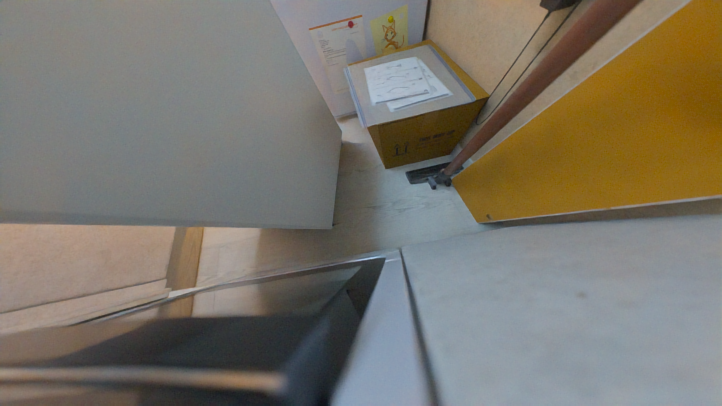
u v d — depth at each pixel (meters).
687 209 0.244
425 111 0.490
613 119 0.254
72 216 0.140
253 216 0.319
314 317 0.079
